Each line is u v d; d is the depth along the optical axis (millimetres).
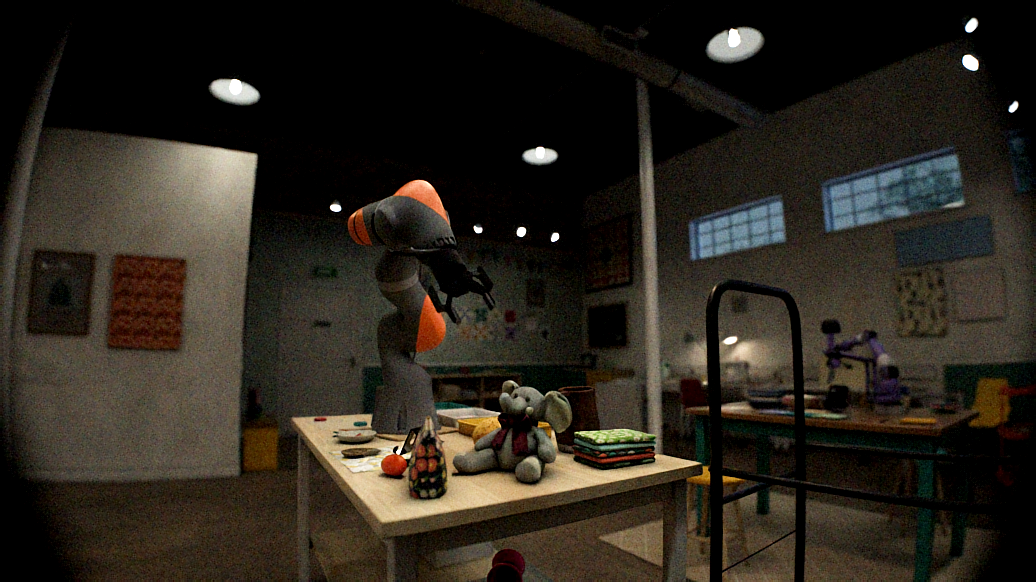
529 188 8629
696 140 6710
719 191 6495
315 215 6621
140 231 3716
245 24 3817
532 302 8412
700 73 3899
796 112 5534
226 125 6056
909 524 2560
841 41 4306
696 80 3878
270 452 4264
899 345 4471
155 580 1924
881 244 4670
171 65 4615
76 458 3296
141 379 3630
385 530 742
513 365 8085
